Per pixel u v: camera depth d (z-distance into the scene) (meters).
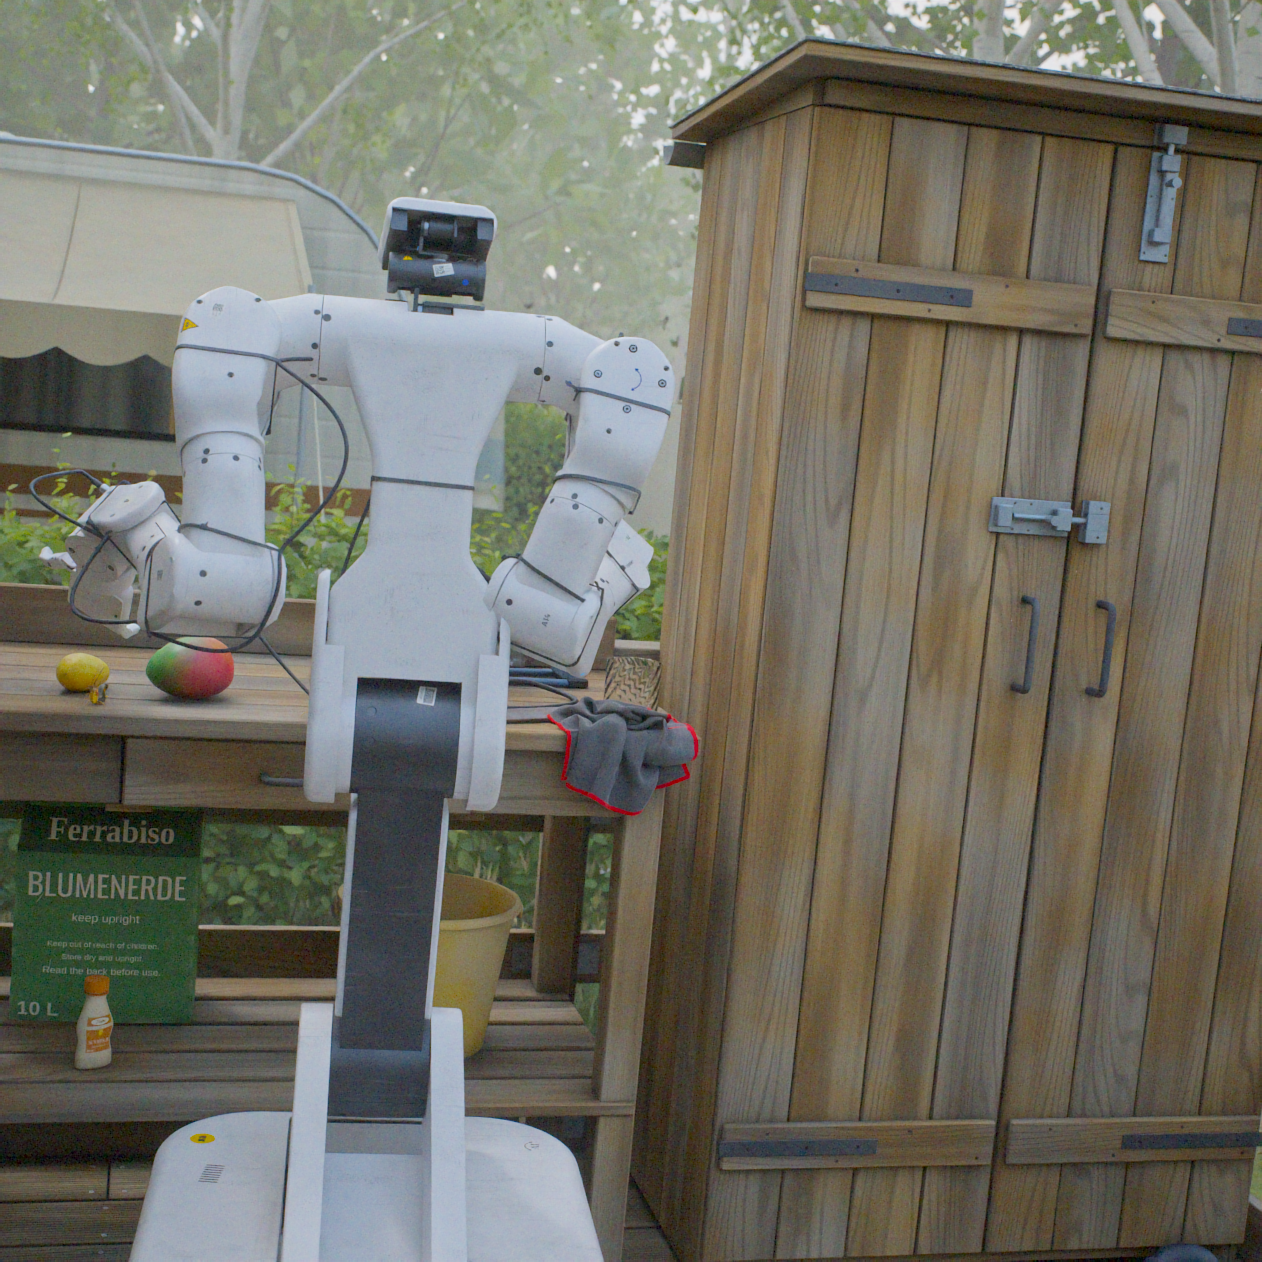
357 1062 2.231
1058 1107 2.890
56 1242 2.810
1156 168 2.690
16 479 7.607
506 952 3.227
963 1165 2.852
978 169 2.631
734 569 2.802
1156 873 2.870
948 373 2.666
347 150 35.213
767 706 2.675
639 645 3.199
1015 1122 2.861
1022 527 2.723
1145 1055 2.914
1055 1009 2.863
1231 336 2.750
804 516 2.646
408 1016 2.231
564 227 38.255
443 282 2.156
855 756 2.720
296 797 2.522
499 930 2.788
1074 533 2.751
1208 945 2.912
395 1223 2.178
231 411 2.029
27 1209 2.906
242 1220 2.111
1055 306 2.675
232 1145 2.305
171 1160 2.248
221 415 2.027
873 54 2.477
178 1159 2.252
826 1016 2.771
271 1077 2.686
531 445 13.642
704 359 3.014
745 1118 2.764
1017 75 2.529
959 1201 2.873
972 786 2.773
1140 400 2.745
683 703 3.025
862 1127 2.797
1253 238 2.750
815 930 2.746
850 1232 2.835
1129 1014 2.896
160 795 2.477
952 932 2.803
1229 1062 2.954
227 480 2.007
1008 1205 2.895
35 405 7.559
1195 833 2.877
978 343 2.670
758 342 2.748
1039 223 2.665
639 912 2.672
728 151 2.947
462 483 2.134
